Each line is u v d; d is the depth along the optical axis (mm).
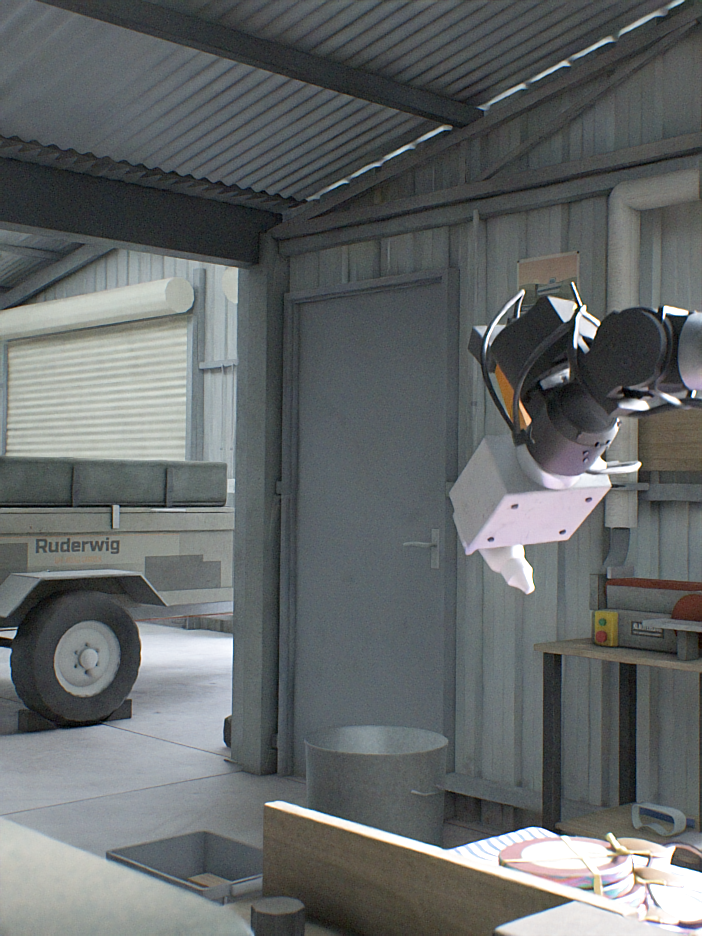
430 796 3512
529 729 4571
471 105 4769
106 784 5291
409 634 4996
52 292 13007
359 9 3989
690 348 885
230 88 4429
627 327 910
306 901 1023
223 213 5423
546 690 3764
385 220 5070
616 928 776
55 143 4699
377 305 5171
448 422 4816
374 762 3443
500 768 4666
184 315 11133
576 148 4478
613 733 4309
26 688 6364
